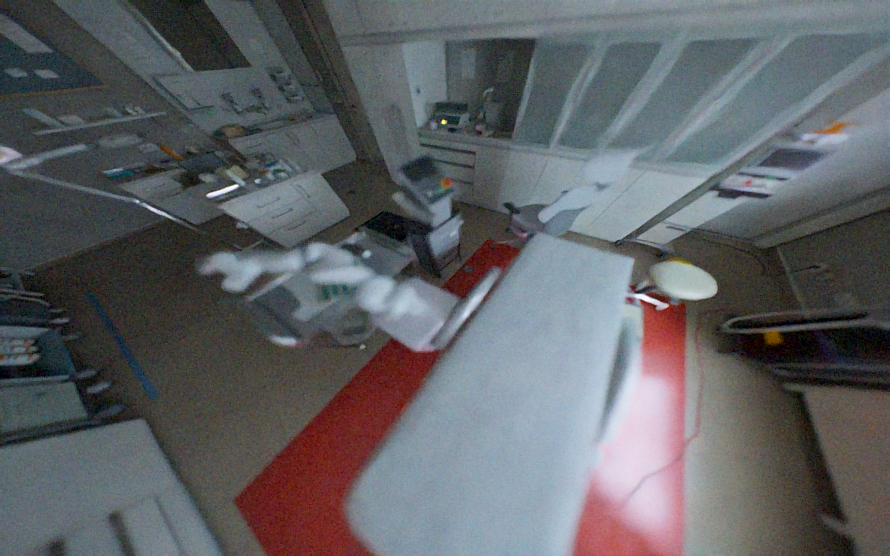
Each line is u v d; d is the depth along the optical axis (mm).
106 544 747
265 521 932
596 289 980
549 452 601
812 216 1679
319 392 1274
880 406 914
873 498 813
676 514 905
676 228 1697
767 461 1005
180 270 2040
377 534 523
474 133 1844
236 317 1655
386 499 560
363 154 3610
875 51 749
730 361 1311
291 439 1125
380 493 568
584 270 1061
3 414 950
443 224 1250
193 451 1105
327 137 3170
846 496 861
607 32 1008
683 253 1958
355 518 545
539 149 1641
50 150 1824
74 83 1748
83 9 1628
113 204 2233
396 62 1569
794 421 1102
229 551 879
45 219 1978
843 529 829
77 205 2070
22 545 668
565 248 1175
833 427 983
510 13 1088
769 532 864
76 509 787
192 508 956
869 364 872
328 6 1465
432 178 988
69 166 1930
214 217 2654
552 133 1476
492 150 1816
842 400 1006
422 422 665
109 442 1023
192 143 2432
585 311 903
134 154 2167
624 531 879
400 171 888
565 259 1121
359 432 1135
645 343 1405
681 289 1156
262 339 1521
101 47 1758
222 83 2361
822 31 763
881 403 916
